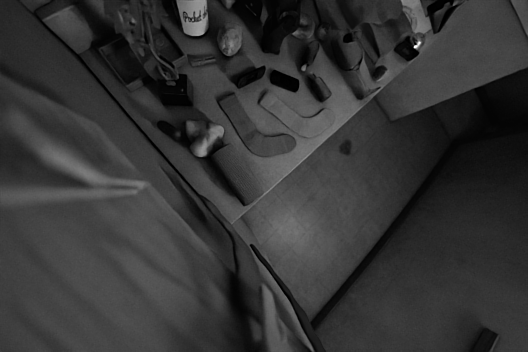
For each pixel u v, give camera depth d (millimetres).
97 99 265
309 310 1459
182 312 75
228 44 400
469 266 1018
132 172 109
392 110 1681
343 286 1530
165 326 62
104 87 389
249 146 446
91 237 63
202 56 431
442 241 1259
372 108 1725
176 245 117
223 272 153
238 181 380
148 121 394
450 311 916
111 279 58
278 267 1402
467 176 1543
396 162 1780
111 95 395
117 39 361
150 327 57
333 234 1547
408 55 601
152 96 398
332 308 1427
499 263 919
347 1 508
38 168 57
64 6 283
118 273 62
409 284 1186
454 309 910
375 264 1503
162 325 61
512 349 645
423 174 1884
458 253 1120
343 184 1595
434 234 1346
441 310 949
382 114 1757
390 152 1764
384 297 1232
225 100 436
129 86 368
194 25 388
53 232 52
